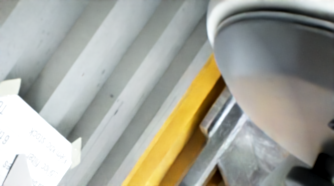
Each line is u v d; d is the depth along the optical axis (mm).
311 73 365
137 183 964
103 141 768
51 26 598
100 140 760
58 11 595
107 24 633
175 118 969
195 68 877
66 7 601
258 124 494
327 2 337
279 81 392
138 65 739
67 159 707
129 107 775
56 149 678
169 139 967
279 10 376
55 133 659
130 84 744
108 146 840
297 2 355
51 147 668
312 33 351
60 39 621
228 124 958
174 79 855
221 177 1310
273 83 400
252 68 408
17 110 587
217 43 447
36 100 621
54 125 655
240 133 1107
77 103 714
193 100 970
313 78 365
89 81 709
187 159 1081
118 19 645
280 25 366
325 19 353
